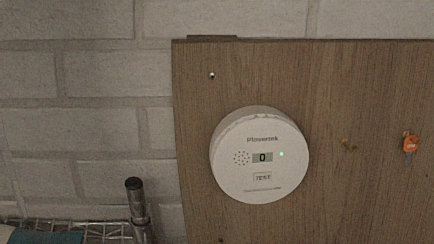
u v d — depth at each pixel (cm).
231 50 48.9
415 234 73.0
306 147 52.9
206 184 51.9
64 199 45.8
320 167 59.4
